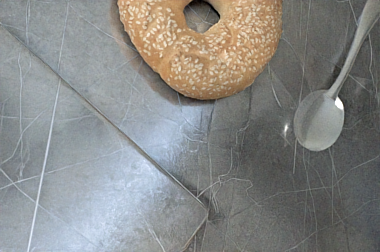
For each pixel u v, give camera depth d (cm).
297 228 22.9
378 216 25.3
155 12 18.7
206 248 20.6
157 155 20.1
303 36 24.7
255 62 20.1
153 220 15.9
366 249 24.6
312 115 24.1
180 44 18.9
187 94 20.0
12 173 14.2
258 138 22.6
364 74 26.3
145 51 19.1
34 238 14.2
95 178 15.2
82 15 19.5
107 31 19.9
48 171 14.6
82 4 19.6
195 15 22.0
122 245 15.3
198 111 21.3
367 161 25.5
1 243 13.8
